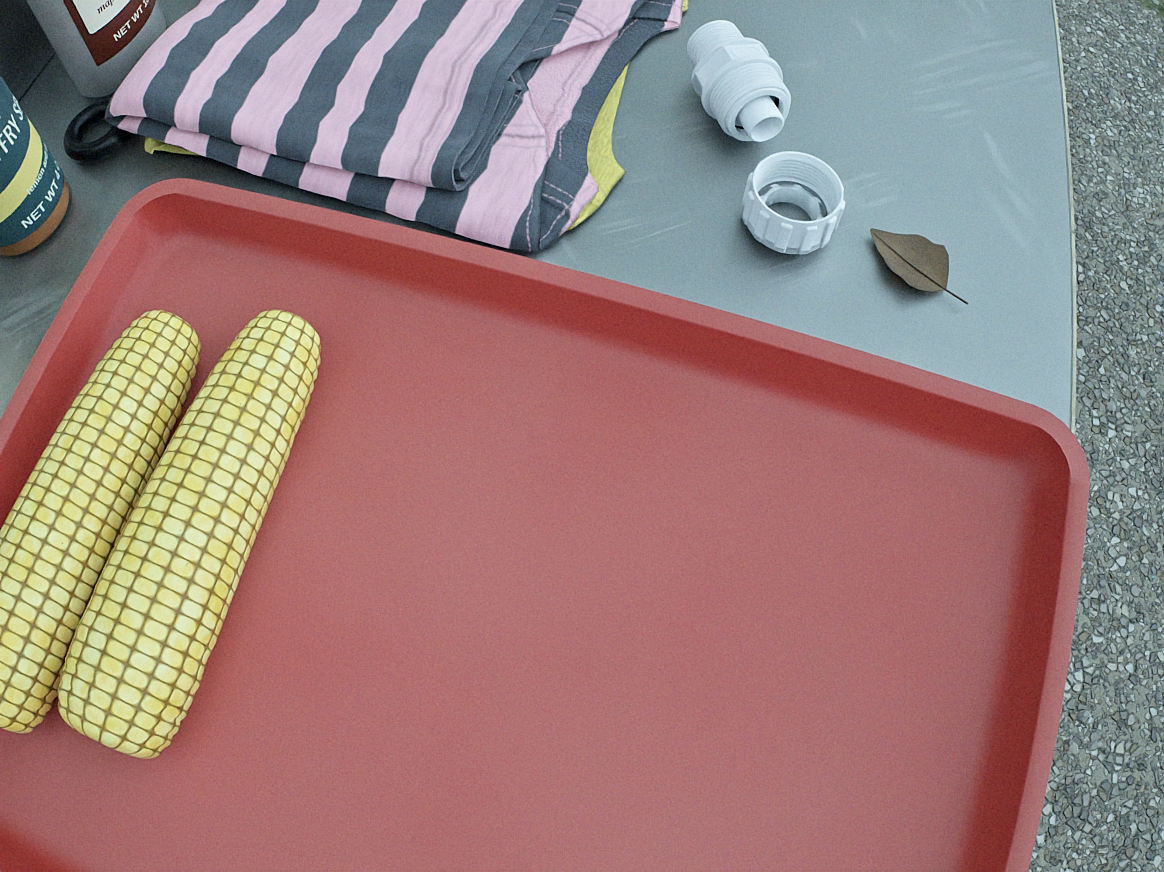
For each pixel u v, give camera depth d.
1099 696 1.157
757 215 0.358
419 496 0.327
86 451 0.290
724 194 0.386
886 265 0.372
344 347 0.352
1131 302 1.425
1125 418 1.337
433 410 0.341
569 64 0.406
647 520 0.324
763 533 0.322
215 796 0.282
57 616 0.272
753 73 0.367
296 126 0.369
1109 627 1.198
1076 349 1.388
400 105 0.373
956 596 0.311
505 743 0.292
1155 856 1.056
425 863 0.275
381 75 0.376
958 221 0.383
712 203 0.384
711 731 0.293
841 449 0.335
